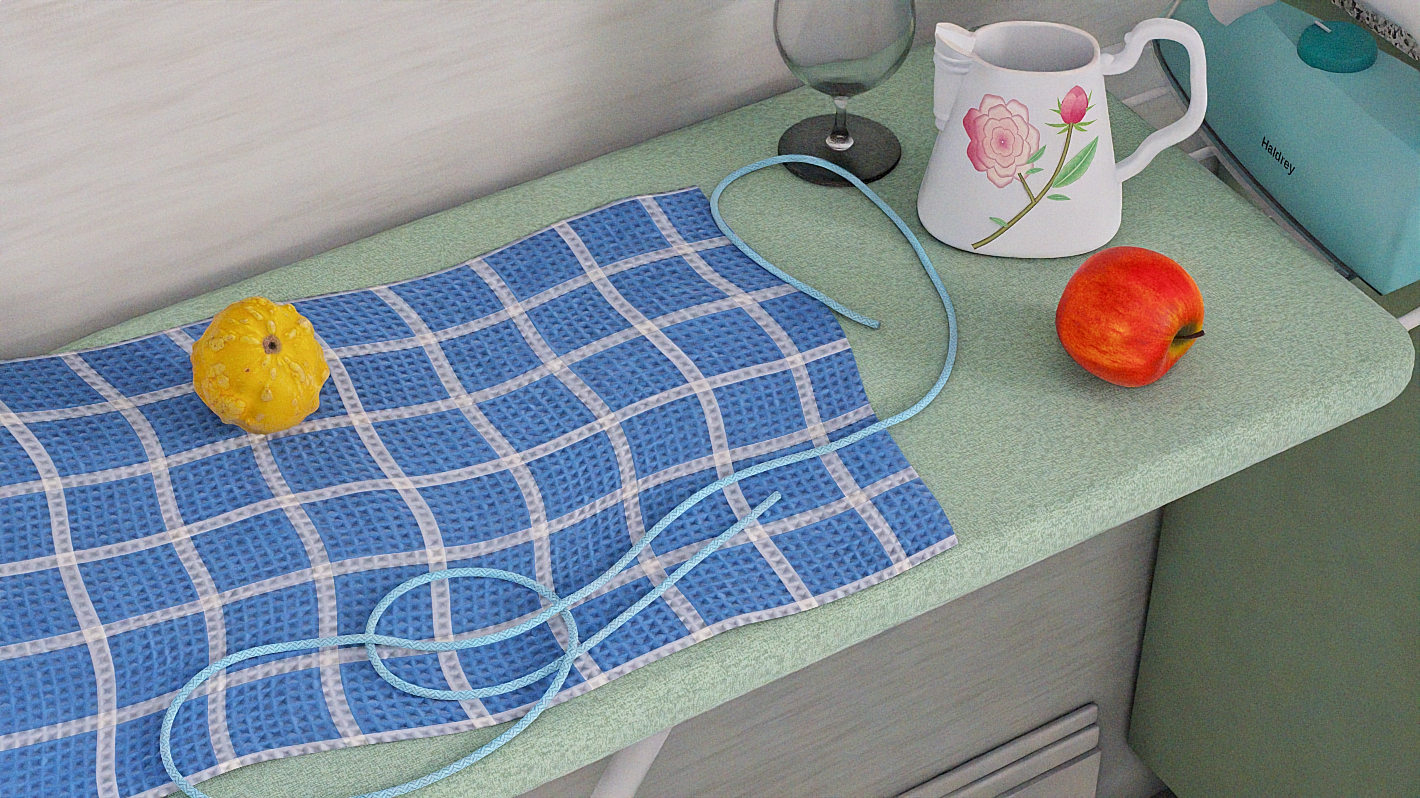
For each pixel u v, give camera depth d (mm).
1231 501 1817
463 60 1318
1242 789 1941
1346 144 1299
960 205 1290
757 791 1849
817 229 1321
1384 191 1278
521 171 1383
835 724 1852
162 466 1184
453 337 1254
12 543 1146
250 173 1288
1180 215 1329
